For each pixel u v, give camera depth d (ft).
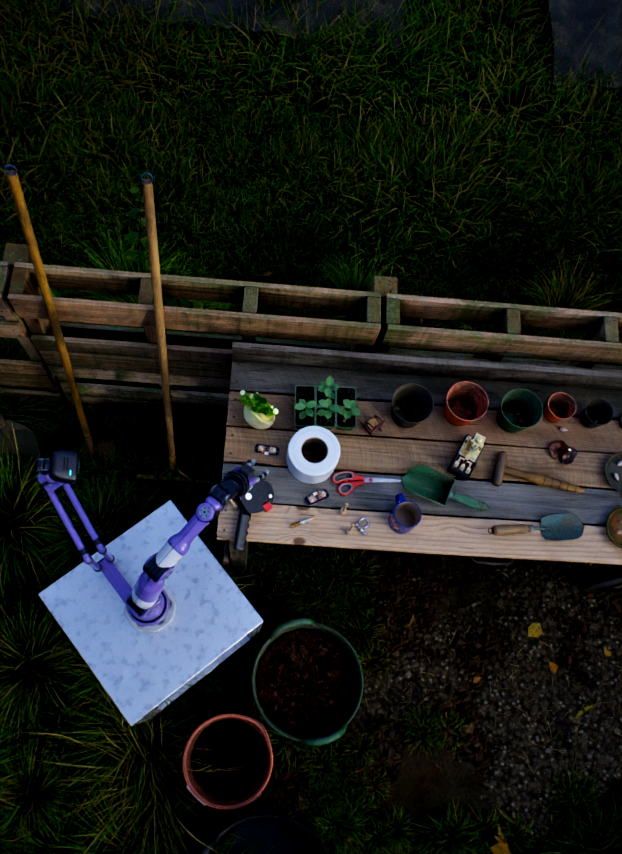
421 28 13.395
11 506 10.208
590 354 8.296
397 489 8.028
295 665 9.165
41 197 11.718
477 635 10.225
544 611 10.400
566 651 10.260
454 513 7.998
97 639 7.642
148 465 10.447
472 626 10.256
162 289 8.137
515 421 8.366
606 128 12.988
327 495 7.934
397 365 8.217
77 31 12.534
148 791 8.787
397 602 10.272
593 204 12.354
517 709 9.974
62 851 9.022
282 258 11.711
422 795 9.562
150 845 8.848
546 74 13.233
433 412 8.331
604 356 8.327
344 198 12.124
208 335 9.225
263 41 12.832
